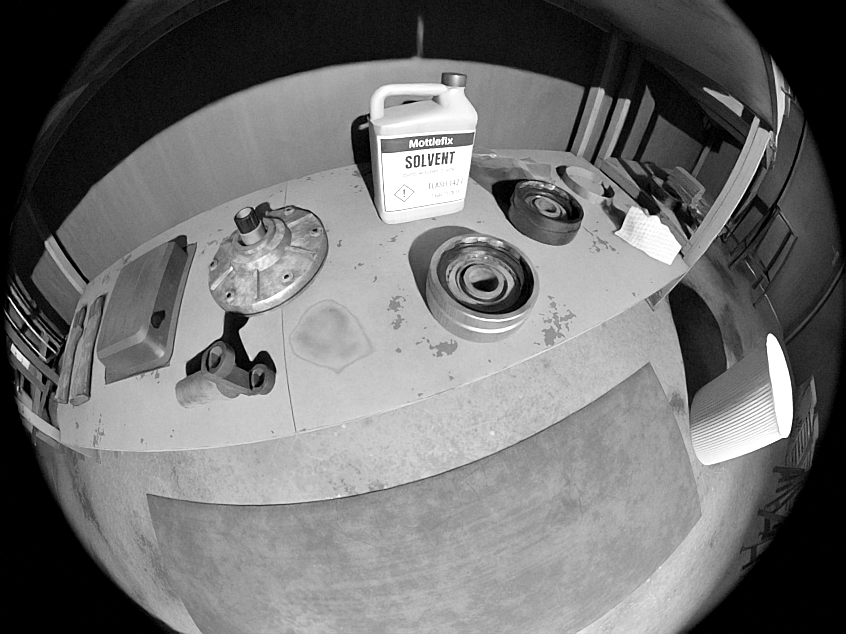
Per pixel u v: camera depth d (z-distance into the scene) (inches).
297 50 14.77
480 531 14.40
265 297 13.51
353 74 19.06
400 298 16.27
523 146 32.72
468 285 14.75
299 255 15.22
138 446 8.26
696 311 27.33
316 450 17.77
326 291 16.35
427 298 15.36
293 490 15.57
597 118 30.49
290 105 19.21
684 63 9.05
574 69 22.78
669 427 17.80
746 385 10.62
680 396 19.97
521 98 26.09
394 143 14.61
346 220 20.43
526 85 24.54
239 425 11.05
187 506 11.80
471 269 15.44
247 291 13.56
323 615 8.61
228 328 14.34
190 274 16.82
